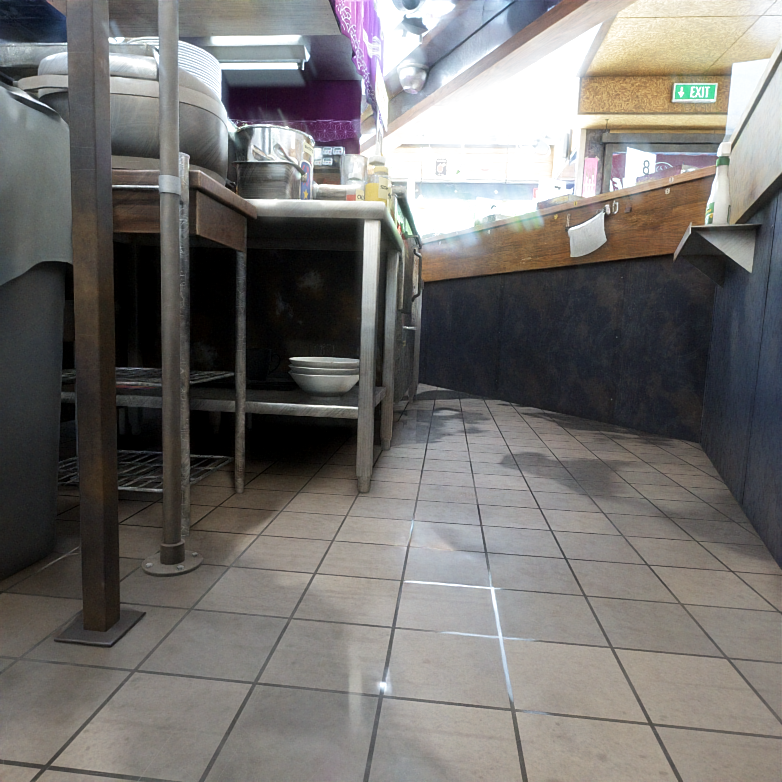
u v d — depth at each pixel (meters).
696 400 2.295
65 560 0.967
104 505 0.726
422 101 4.528
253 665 0.691
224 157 1.203
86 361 0.703
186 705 0.615
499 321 3.460
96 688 0.637
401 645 0.747
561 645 0.762
